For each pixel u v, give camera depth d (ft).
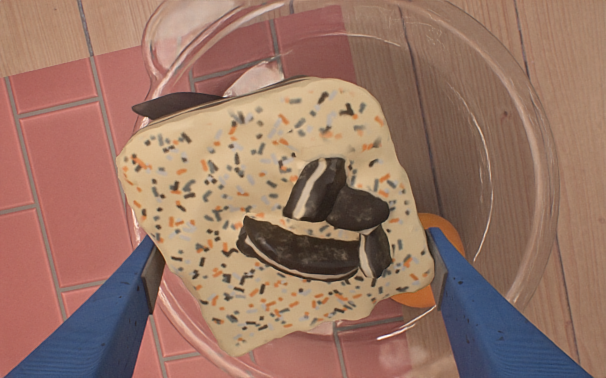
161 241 0.502
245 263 0.515
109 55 1.209
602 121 1.140
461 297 0.462
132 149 0.460
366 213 0.472
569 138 1.148
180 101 1.003
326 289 0.525
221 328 0.546
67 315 1.270
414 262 0.514
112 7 1.202
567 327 1.183
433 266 0.523
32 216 1.256
